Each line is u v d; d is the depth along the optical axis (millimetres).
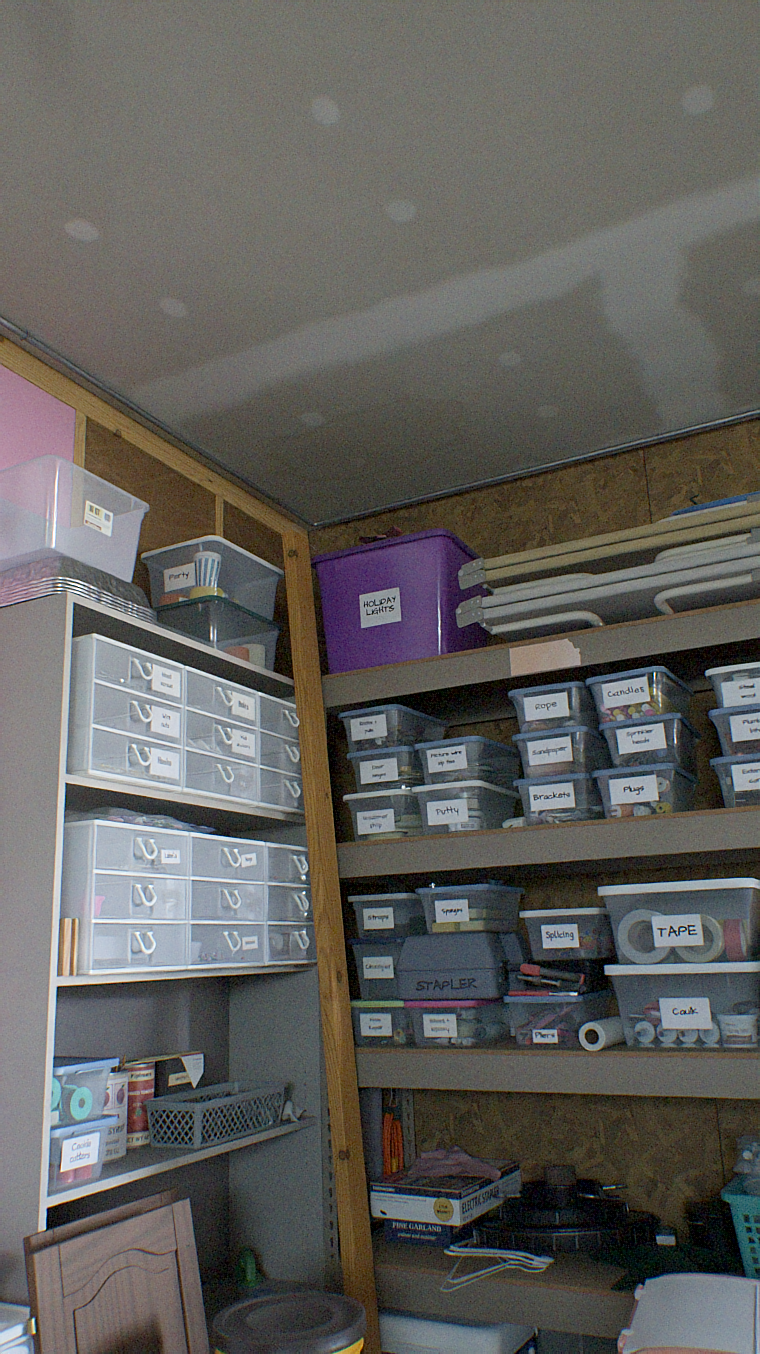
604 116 1890
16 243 2167
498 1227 2465
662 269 2326
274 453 3116
